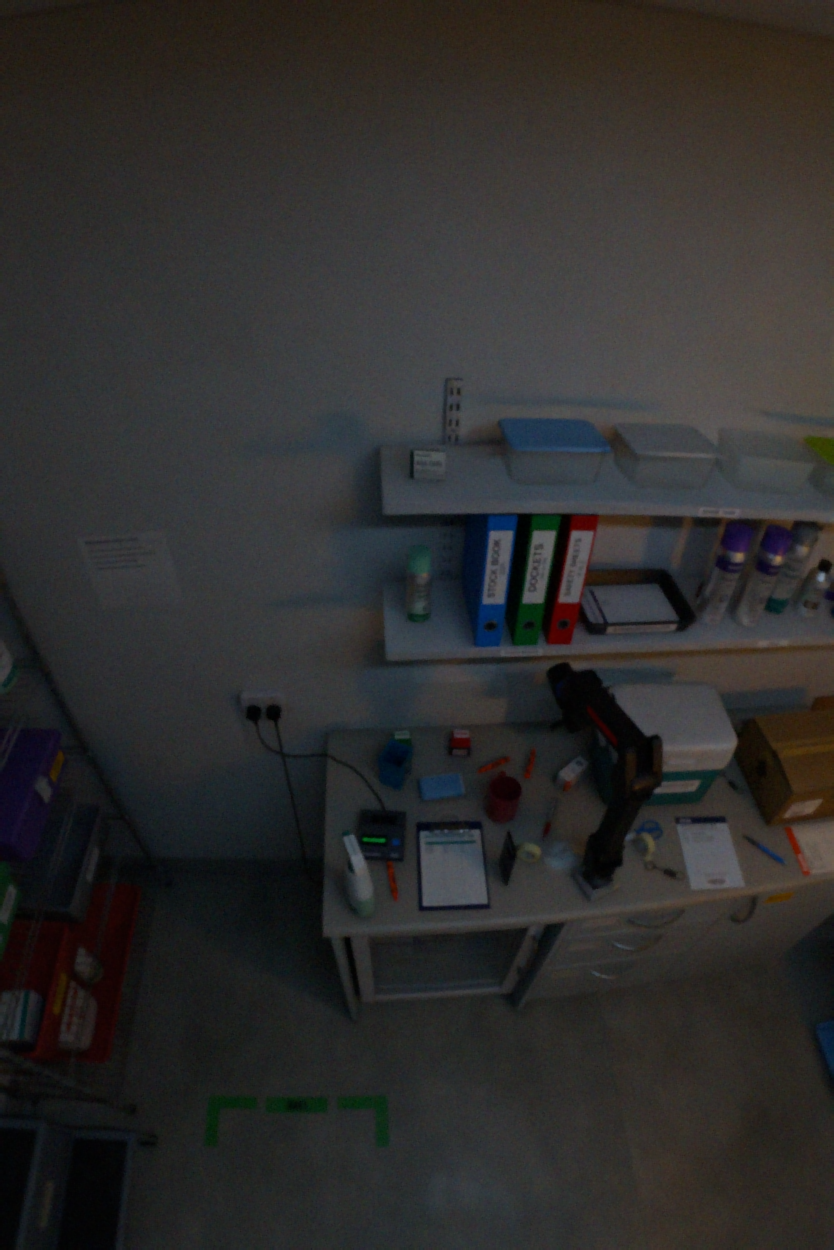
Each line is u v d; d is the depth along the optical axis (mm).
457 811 1555
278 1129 1658
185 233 893
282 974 2046
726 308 1005
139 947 2090
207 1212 1468
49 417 1089
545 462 1129
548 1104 1712
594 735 1639
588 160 841
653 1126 1638
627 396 1130
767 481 1117
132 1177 1522
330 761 1670
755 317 1014
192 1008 1936
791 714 1569
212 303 978
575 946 1526
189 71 730
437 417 1153
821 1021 1830
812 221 889
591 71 751
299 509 1276
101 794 1942
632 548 1379
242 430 1148
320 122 795
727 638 1265
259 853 2222
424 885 1399
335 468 1217
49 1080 1337
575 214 901
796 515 1042
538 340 1054
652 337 1048
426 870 1428
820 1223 1377
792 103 765
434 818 1540
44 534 1268
